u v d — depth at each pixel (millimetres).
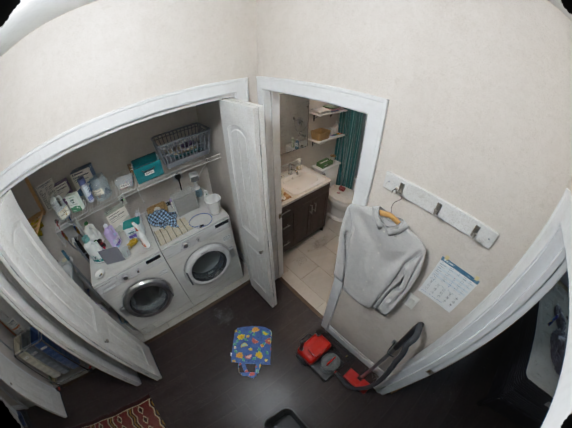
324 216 3078
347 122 2994
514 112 440
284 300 2428
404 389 1590
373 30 668
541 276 415
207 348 1955
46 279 747
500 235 626
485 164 594
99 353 1202
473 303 803
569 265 226
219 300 2396
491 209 630
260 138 1187
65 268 1600
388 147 887
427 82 632
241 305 2365
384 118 824
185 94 1066
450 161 699
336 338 2052
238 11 970
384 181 961
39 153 638
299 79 1078
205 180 2551
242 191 1587
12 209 575
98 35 592
